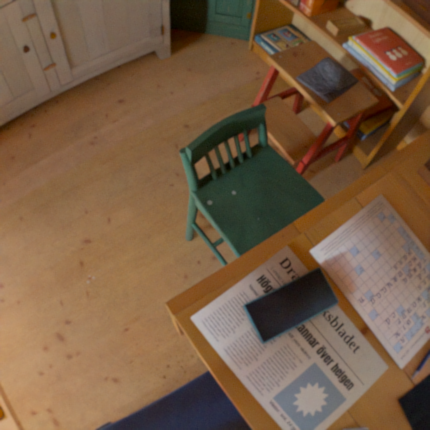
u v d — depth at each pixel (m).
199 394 0.757
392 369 0.536
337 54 1.691
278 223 0.949
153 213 1.428
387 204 0.666
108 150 1.535
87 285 1.286
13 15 1.069
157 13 1.506
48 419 1.056
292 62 1.226
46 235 1.351
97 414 1.089
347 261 0.611
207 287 0.610
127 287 1.297
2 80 1.281
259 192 0.983
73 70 1.495
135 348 1.207
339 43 1.318
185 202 1.458
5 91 1.337
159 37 1.645
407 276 0.606
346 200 0.701
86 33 1.376
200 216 1.438
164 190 1.473
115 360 1.181
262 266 0.596
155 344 1.219
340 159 1.579
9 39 1.149
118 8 1.364
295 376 0.524
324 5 1.358
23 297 1.238
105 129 1.581
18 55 1.240
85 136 1.558
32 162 1.484
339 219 0.647
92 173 1.482
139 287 1.302
